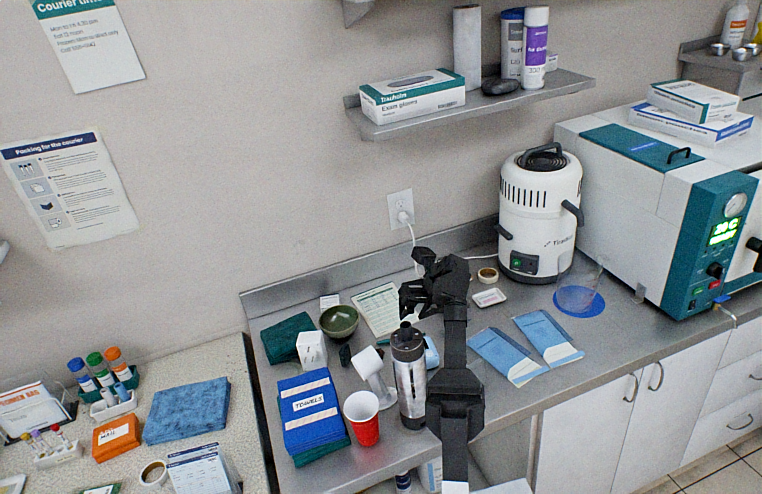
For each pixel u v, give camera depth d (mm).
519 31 1215
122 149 1134
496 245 1660
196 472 982
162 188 1210
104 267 1254
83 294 1269
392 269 1586
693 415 1550
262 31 1119
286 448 1015
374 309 1445
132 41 1038
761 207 1134
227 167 1243
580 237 1536
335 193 1392
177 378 1362
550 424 1247
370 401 1064
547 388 1142
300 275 1472
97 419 1254
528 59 1184
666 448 1602
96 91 1058
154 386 1347
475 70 1255
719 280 1220
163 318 1388
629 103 1627
